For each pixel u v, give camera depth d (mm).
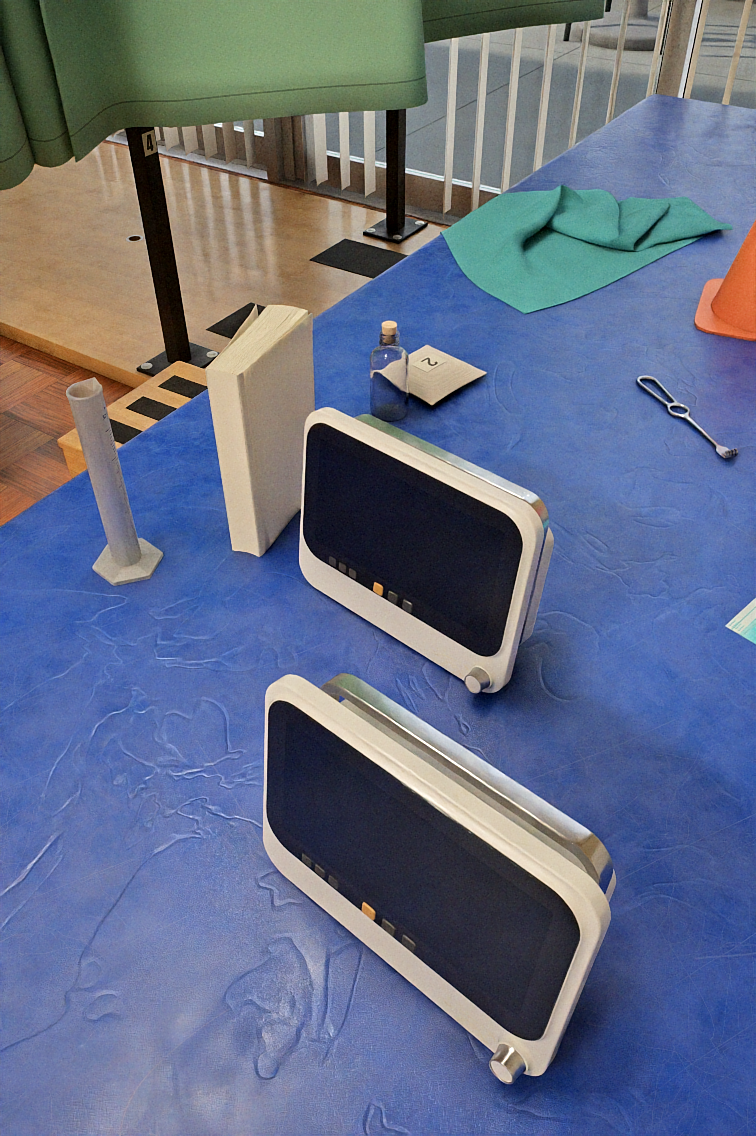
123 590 766
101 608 751
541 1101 479
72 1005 518
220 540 812
